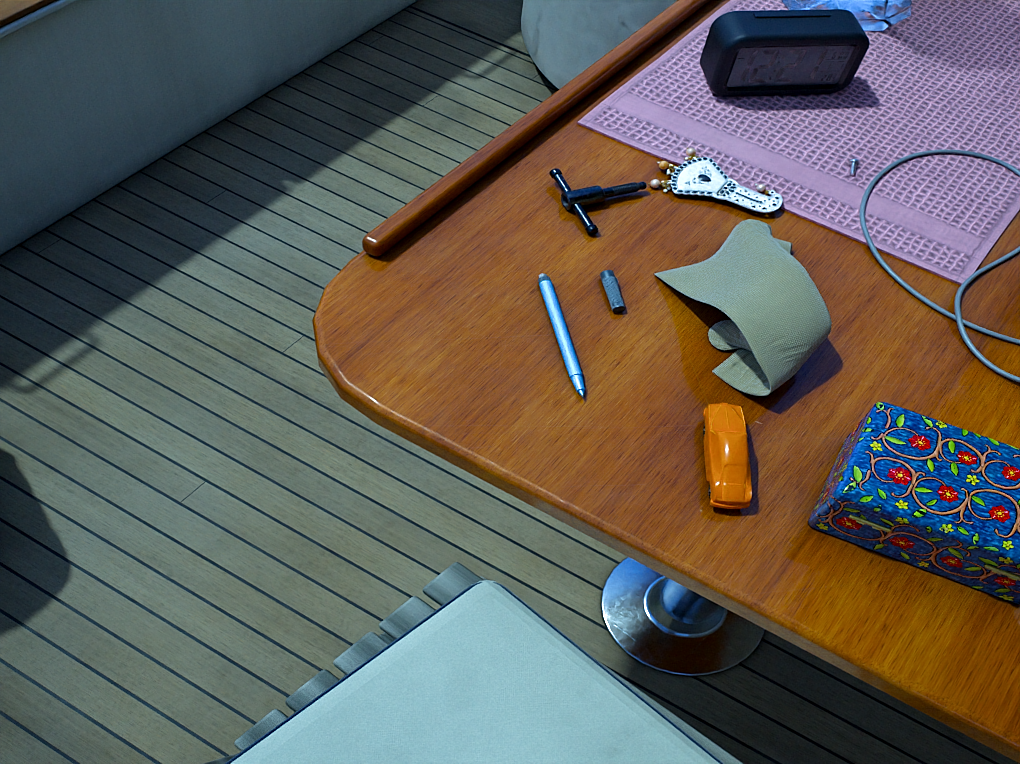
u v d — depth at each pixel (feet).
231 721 4.361
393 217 2.830
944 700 2.219
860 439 2.362
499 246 2.893
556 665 2.949
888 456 2.325
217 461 5.094
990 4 3.806
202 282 5.759
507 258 2.869
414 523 4.983
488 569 4.872
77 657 4.466
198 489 4.994
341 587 4.758
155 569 4.734
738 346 2.725
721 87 3.294
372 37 7.182
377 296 2.749
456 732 2.814
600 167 3.121
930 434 2.371
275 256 5.917
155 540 4.819
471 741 2.803
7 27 4.819
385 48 7.122
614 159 3.147
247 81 6.497
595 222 2.981
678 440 2.556
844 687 4.674
